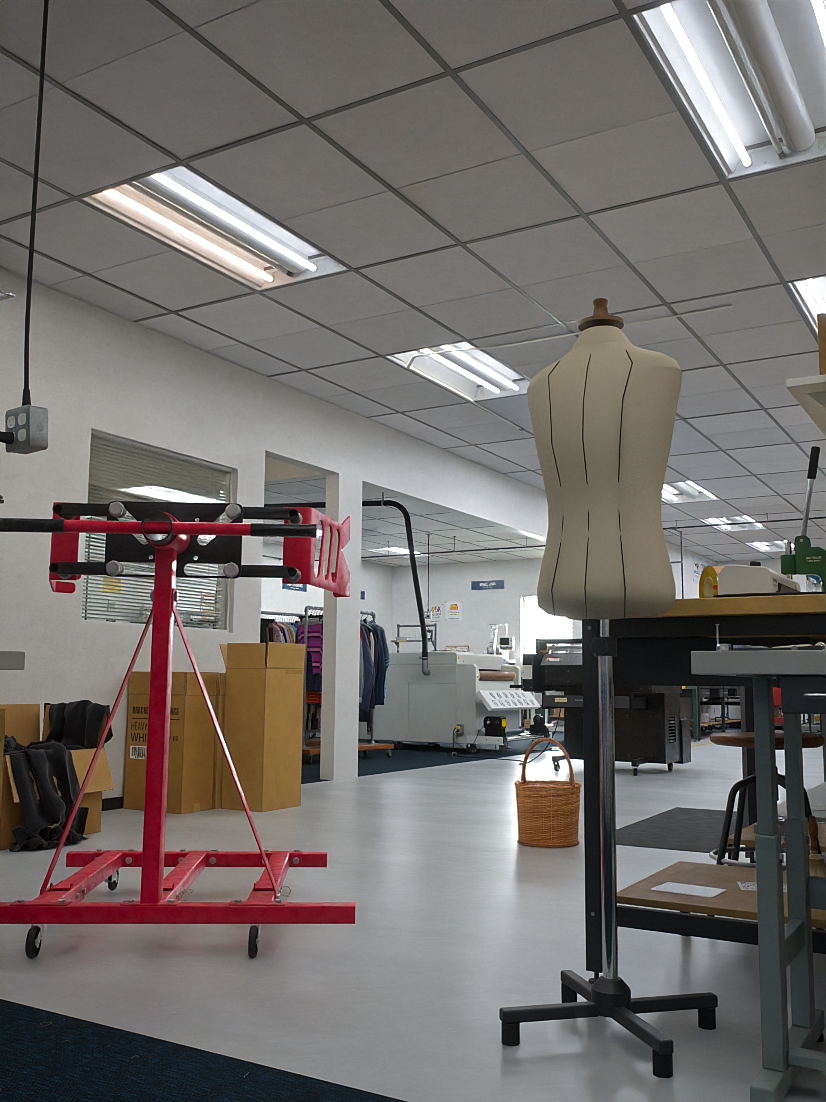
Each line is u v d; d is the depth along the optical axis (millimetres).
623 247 4812
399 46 3306
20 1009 2180
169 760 5447
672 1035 2056
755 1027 2109
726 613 2313
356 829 4878
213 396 6438
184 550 2852
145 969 2489
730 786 7115
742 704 4080
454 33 3237
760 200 4335
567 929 2934
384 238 4741
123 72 3468
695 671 1767
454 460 9190
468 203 4389
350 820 5192
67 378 5441
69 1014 2150
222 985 2365
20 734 4833
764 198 4316
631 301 5490
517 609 16905
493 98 3597
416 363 6730
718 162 4021
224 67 3434
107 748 5531
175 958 2590
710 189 4240
